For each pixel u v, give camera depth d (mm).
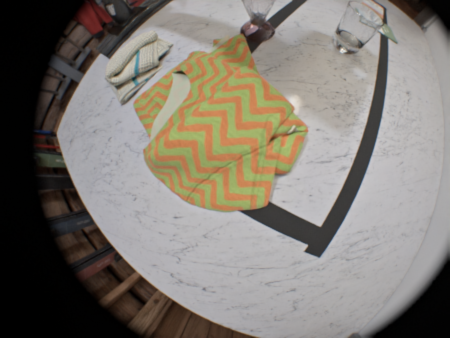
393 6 344
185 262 165
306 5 270
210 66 193
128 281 290
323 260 168
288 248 173
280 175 192
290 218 181
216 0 271
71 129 203
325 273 163
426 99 228
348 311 139
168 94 200
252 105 162
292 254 171
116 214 174
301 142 173
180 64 217
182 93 196
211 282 160
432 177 189
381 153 199
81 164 187
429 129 211
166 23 255
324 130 204
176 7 271
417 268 129
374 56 241
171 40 240
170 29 249
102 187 181
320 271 164
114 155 194
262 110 160
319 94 215
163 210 180
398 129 208
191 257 168
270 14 255
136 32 256
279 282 161
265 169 164
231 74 183
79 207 405
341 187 189
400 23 303
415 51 268
